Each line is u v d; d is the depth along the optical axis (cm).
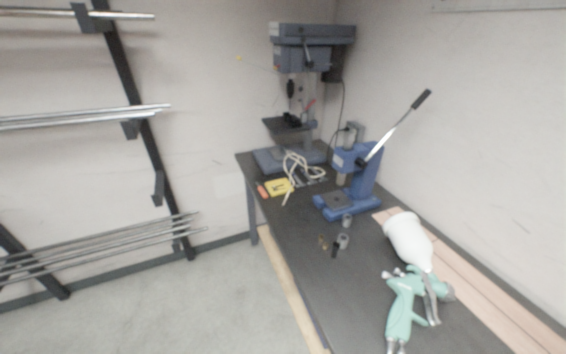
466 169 80.4
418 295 70.7
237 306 149.4
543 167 62.2
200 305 149.4
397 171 109.0
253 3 108.3
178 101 118.0
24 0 81.0
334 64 106.1
